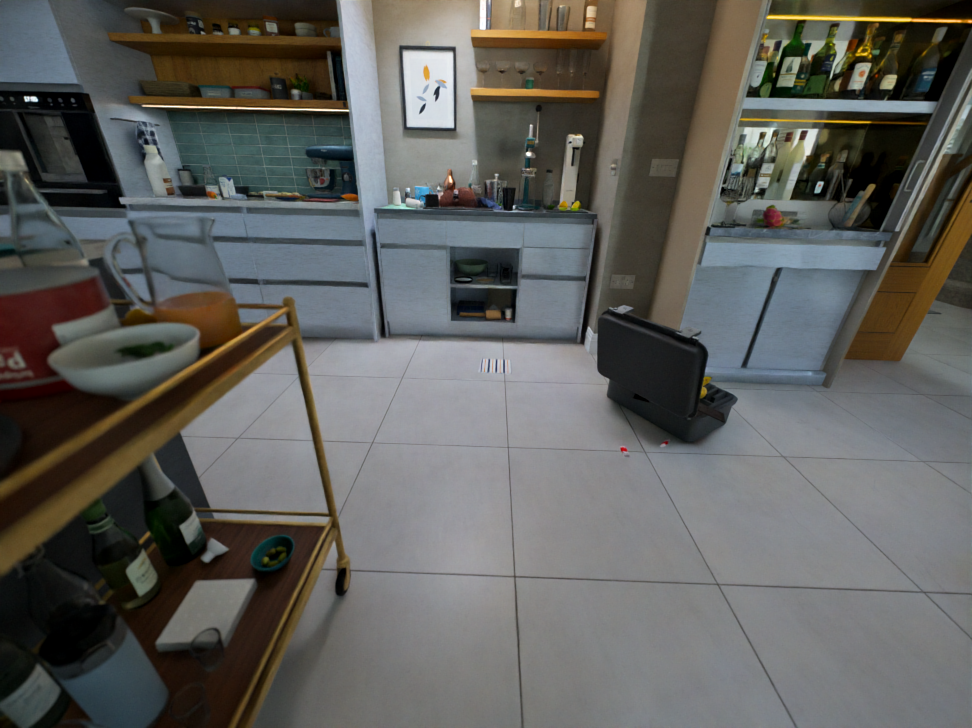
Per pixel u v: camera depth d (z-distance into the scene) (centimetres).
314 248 240.6
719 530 129.7
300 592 83.7
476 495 141.5
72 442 35.6
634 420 188.2
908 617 104.9
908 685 90.6
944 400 213.0
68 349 49.2
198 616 76.7
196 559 90.3
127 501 93.6
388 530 126.7
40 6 191.6
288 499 137.7
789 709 85.9
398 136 264.6
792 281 202.7
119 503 91.5
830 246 189.0
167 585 84.5
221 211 236.8
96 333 53.2
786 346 219.0
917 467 161.3
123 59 229.7
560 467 156.3
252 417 183.0
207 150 270.1
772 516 135.7
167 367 48.4
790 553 122.3
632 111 199.8
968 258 412.5
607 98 239.6
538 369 236.0
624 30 211.1
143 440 42.6
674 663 93.6
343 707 84.4
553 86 250.0
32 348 48.0
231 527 98.6
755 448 170.4
